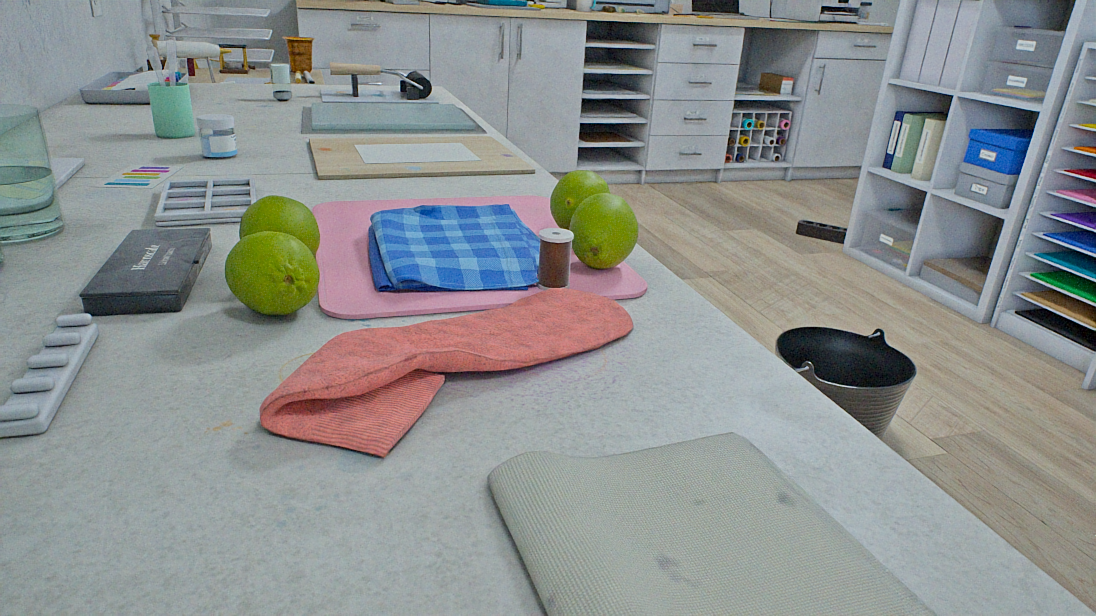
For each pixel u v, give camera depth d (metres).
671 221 3.582
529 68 3.738
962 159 2.770
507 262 0.595
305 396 0.380
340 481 0.356
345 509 0.337
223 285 0.566
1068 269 2.347
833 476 0.380
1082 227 2.294
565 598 0.277
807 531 0.328
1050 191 2.387
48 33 1.249
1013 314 2.546
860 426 0.427
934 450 1.859
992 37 2.586
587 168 4.074
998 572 0.322
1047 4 2.597
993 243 2.998
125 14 1.810
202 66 3.106
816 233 3.439
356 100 1.396
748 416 0.430
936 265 2.838
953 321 2.627
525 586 0.300
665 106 4.040
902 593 0.300
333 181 0.863
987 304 2.587
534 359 0.461
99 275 0.527
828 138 4.434
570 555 0.292
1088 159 2.397
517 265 0.595
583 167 4.077
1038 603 0.306
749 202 3.989
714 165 4.280
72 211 0.711
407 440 0.390
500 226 0.667
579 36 3.746
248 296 0.489
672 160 4.187
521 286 0.578
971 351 2.404
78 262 0.593
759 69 4.691
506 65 3.699
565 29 3.712
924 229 2.856
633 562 0.297
